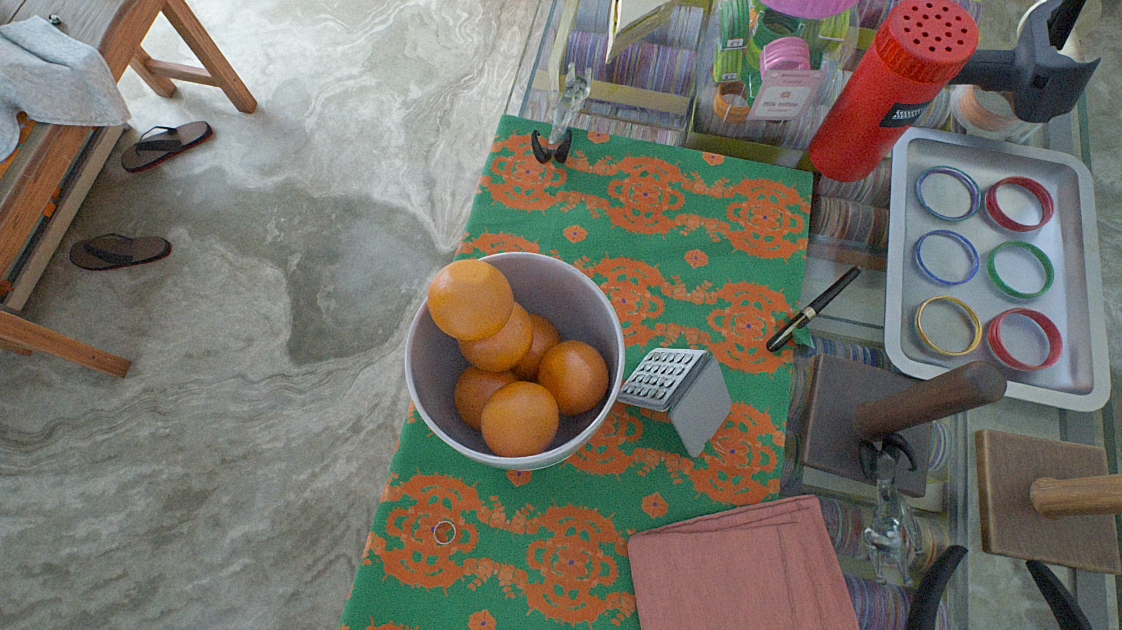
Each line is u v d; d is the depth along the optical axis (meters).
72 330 1.594
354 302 1.627
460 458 0.546
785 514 0.522
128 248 1.654
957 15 0.497
